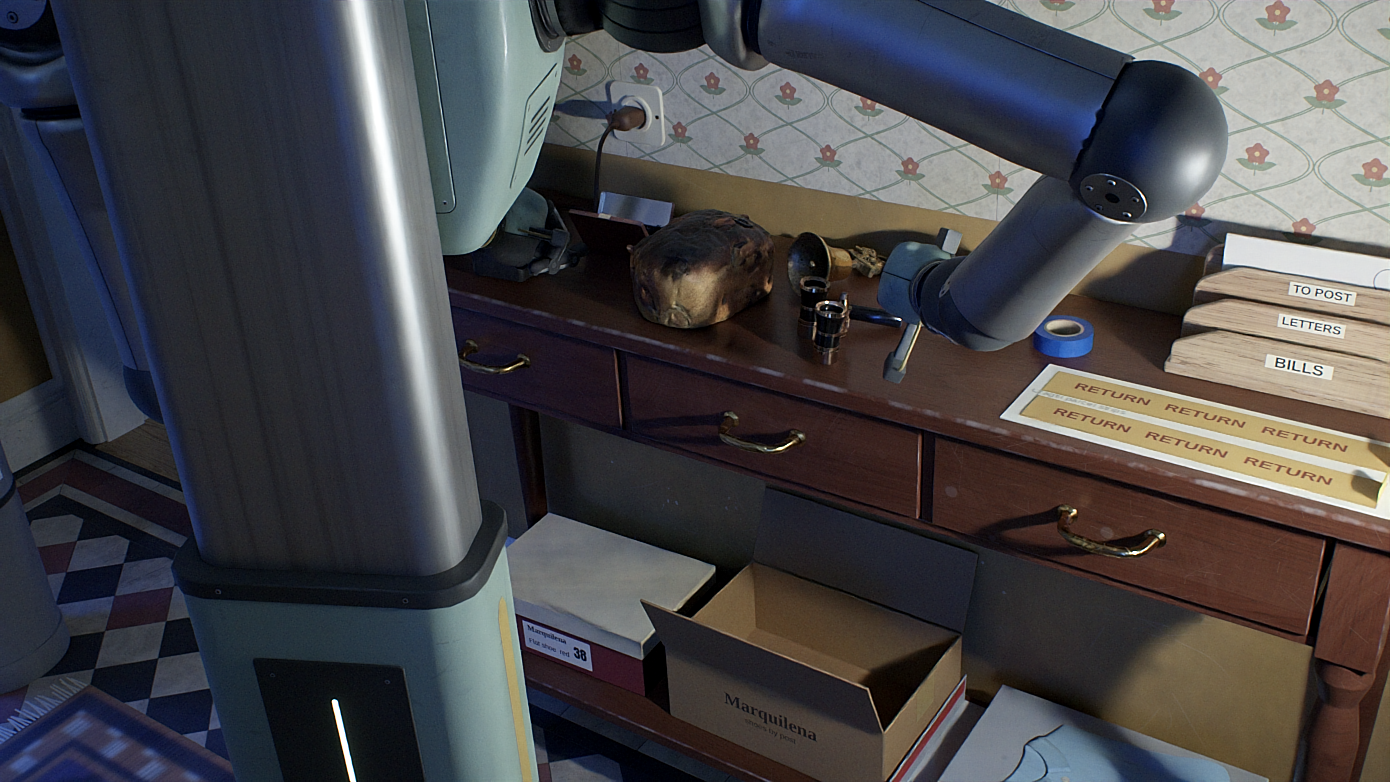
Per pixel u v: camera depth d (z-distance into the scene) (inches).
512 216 60.84
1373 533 45.79
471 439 92.41
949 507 56.31
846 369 57.30
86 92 32.76
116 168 33.56
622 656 76.26
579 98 74.43
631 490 85.56
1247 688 66.61
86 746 87.30
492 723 40.52
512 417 84.57
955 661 72.29
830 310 57.21
